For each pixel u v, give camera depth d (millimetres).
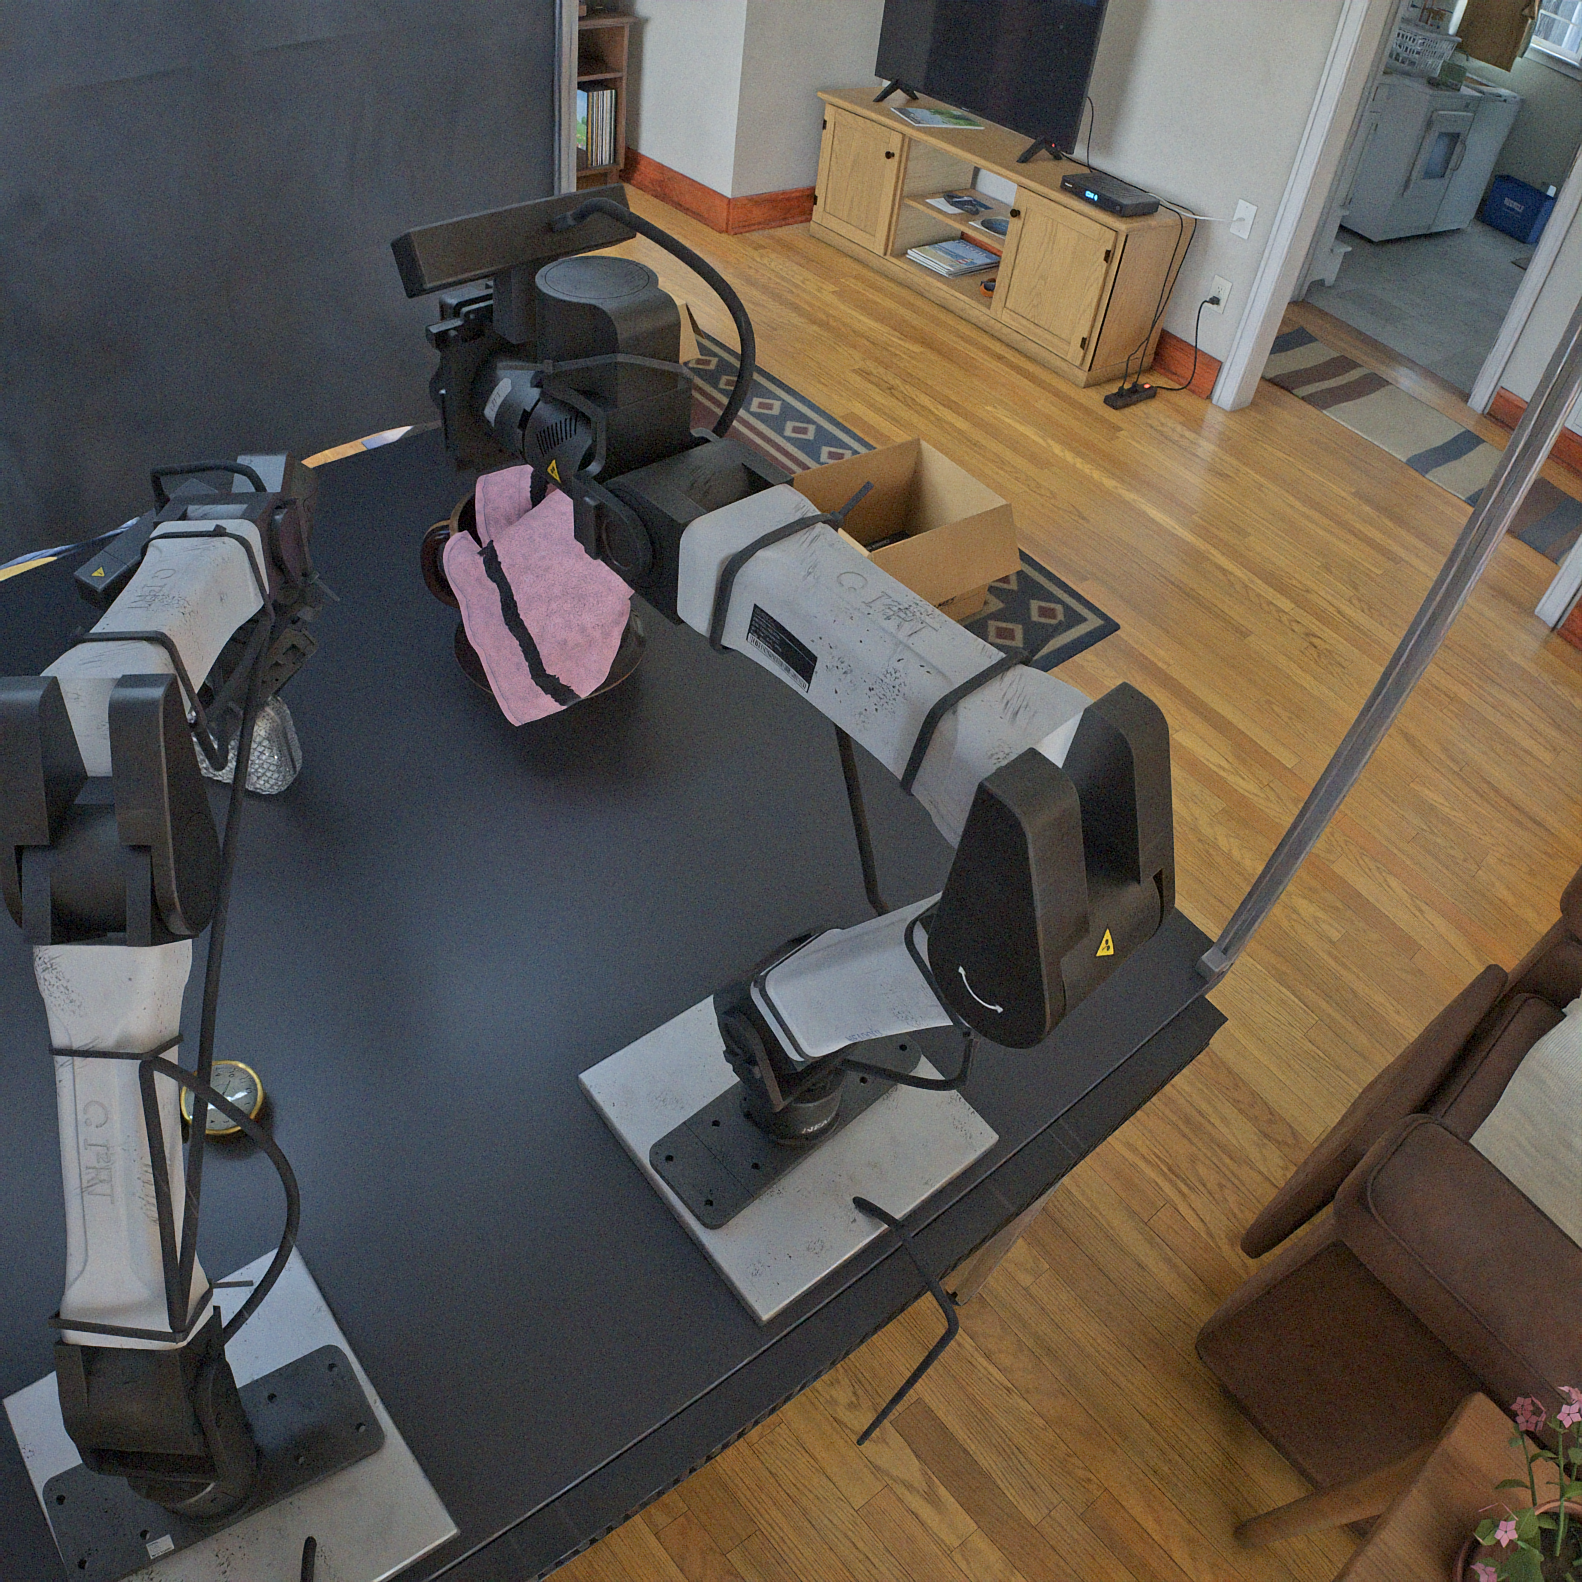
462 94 1080
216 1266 648
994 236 3623
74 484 1073
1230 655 2660
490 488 951
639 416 507
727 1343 662
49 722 461
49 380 986
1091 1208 1670
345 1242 673
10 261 887
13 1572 499
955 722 412
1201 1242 1643
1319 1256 1166
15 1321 597
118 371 1042
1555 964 1478
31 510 1067
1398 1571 835
